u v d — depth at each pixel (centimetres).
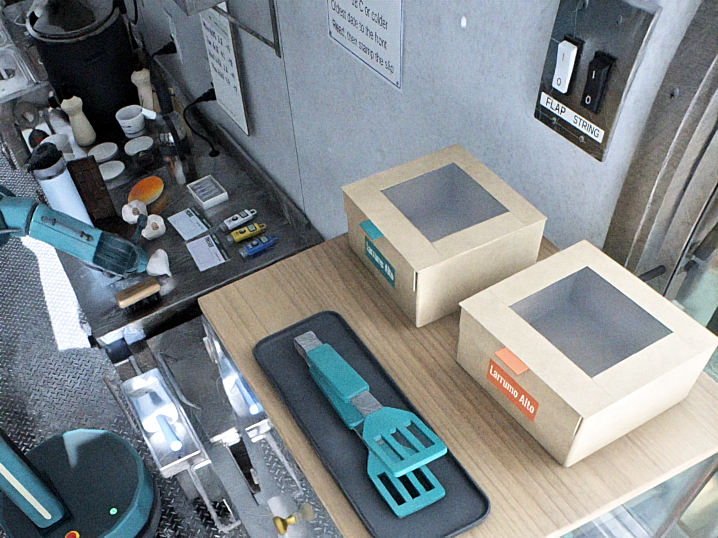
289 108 131.9
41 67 220.1
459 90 80.1
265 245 157.4
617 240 67.7
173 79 201.1
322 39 105.7
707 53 52.4
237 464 132.2
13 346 289.6
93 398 266.3
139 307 153.9
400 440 61.2
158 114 161.7
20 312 300.9
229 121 173.2
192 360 146.2
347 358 67.3
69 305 298.0
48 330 291.4
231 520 226.8
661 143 57.7
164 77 208.7
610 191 65.8
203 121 190.8
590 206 69.4
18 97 212.3
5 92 214.8
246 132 155.9
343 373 61.1
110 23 183.4
